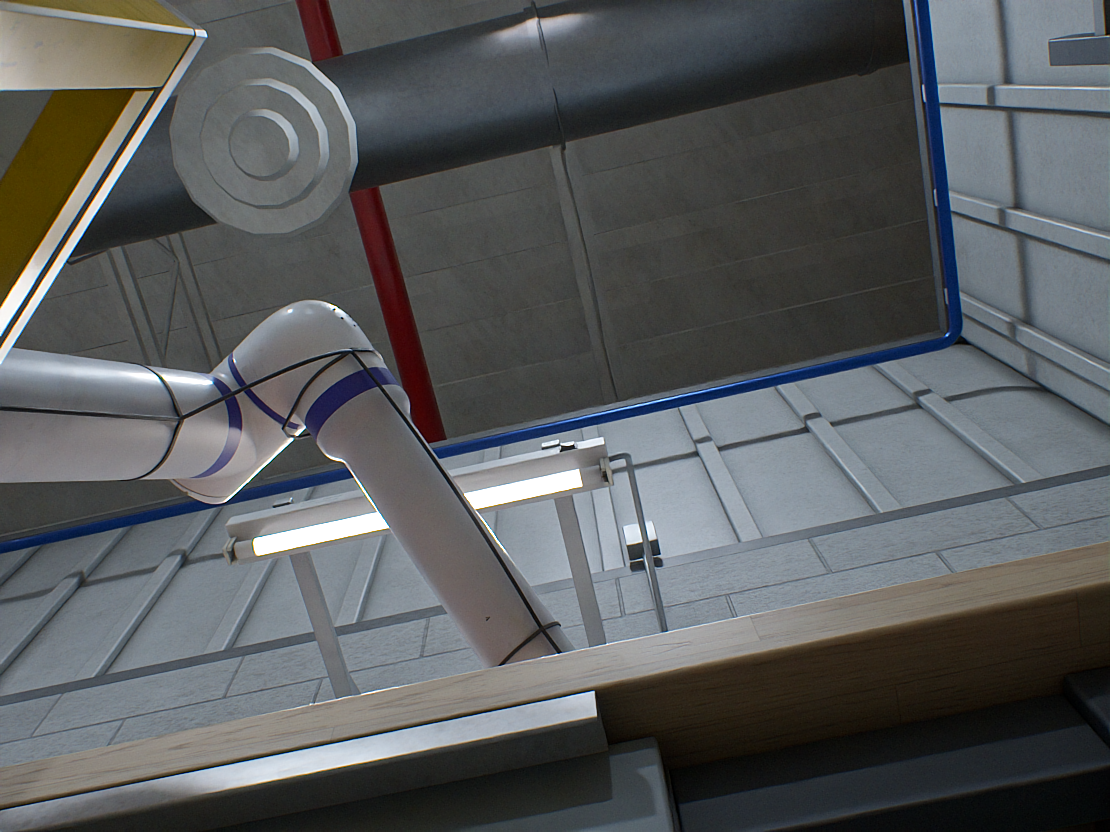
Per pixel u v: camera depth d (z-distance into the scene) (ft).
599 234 17.709
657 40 12.411
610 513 8.386
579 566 5.686
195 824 1.790
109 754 1.905
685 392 10.809
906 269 18.061
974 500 7.181
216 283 18.040
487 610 3.466
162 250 17.201
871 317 18.309
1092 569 1.755
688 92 12.776
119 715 7.028
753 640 1.784
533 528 8.664
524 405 18.740
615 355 15.602
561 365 18.389
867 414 9.378
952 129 9.605
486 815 1.665
